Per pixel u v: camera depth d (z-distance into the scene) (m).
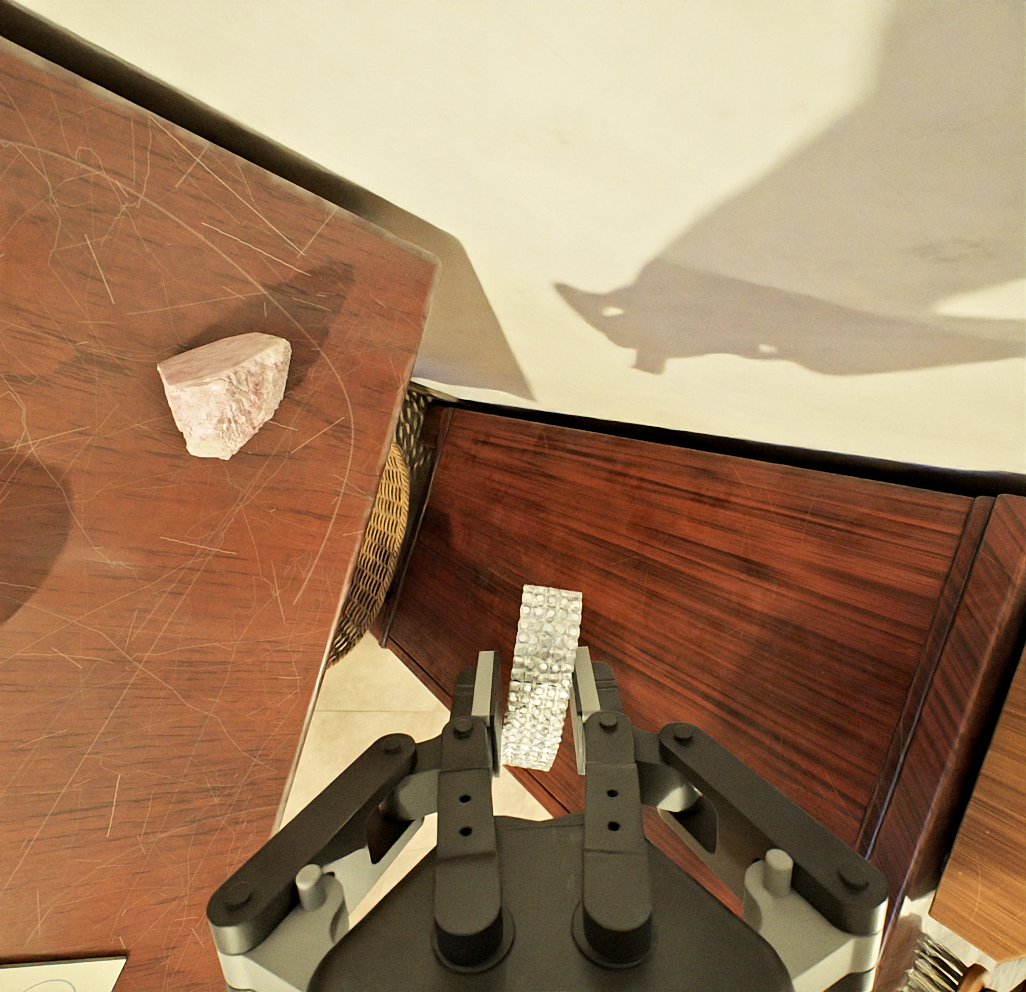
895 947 0.391
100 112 0.185
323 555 0.252
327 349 0.235
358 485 0.253
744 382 0.368
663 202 0.184
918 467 0.468
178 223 0.201
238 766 0.251
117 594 0.215
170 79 0.199
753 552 0.526
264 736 0.255
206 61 0.181
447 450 0.987
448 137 0.184
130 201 0.193
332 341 0.235
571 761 0.642
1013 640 0.387
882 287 0.197
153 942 0.248
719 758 0.150
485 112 0.165
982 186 0.136
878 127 0.127
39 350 0.189
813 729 0.457
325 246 0.227
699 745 0.155
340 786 0.149
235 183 0.208
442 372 0.749
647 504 0.631
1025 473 0.387
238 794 0.254
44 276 0.186
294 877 0.126
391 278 0.242
